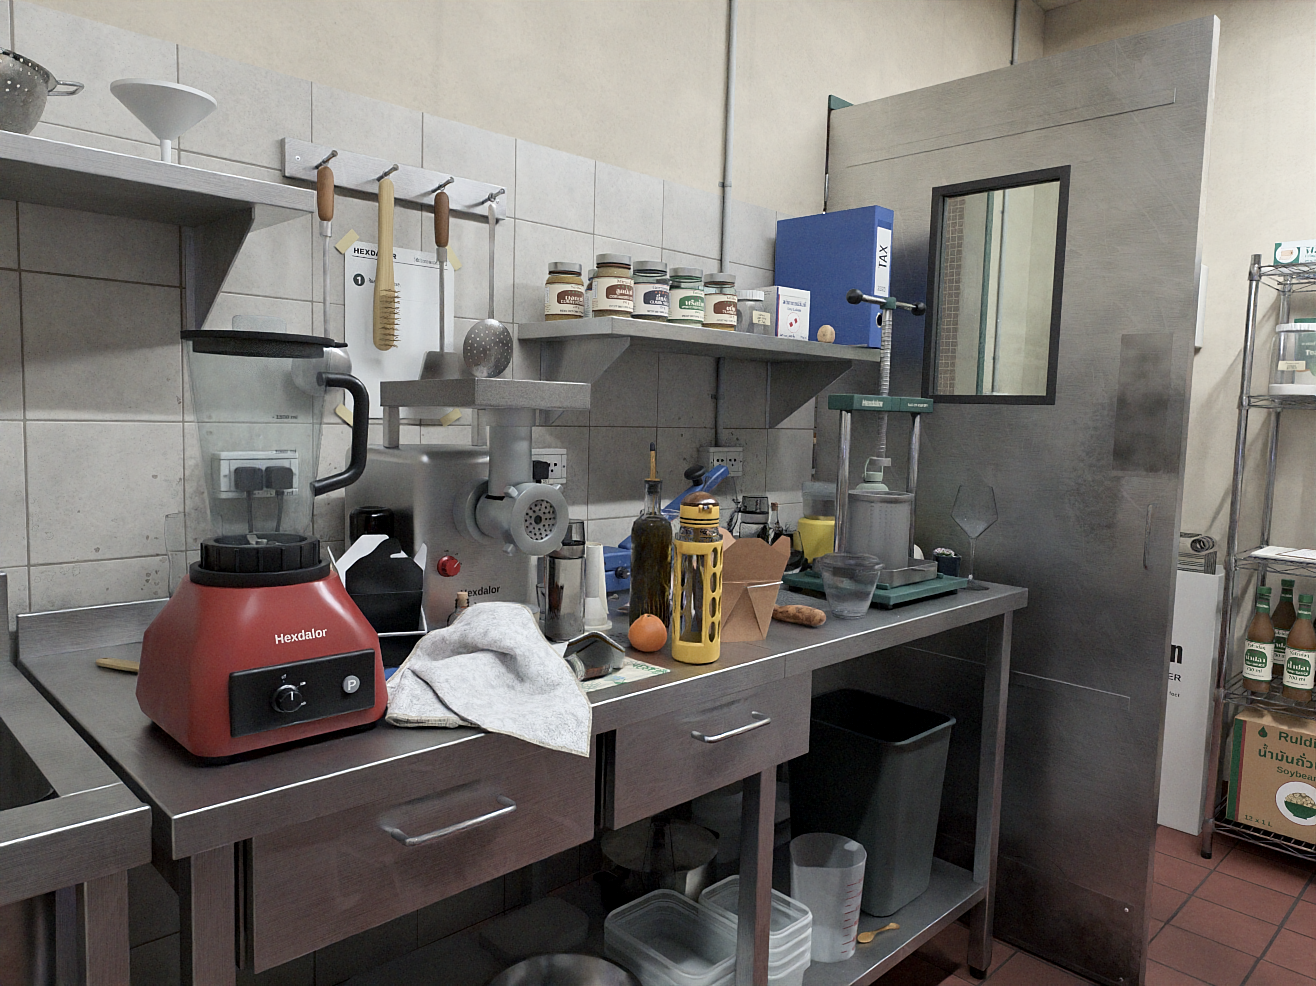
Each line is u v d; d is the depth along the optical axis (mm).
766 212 2294
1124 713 1969
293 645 936
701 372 2176
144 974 1411
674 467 2138
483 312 1740
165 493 1376
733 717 1326
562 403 1318
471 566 1389
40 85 1085
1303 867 2605
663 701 1202
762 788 1403
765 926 1438
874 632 1553
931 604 1776
